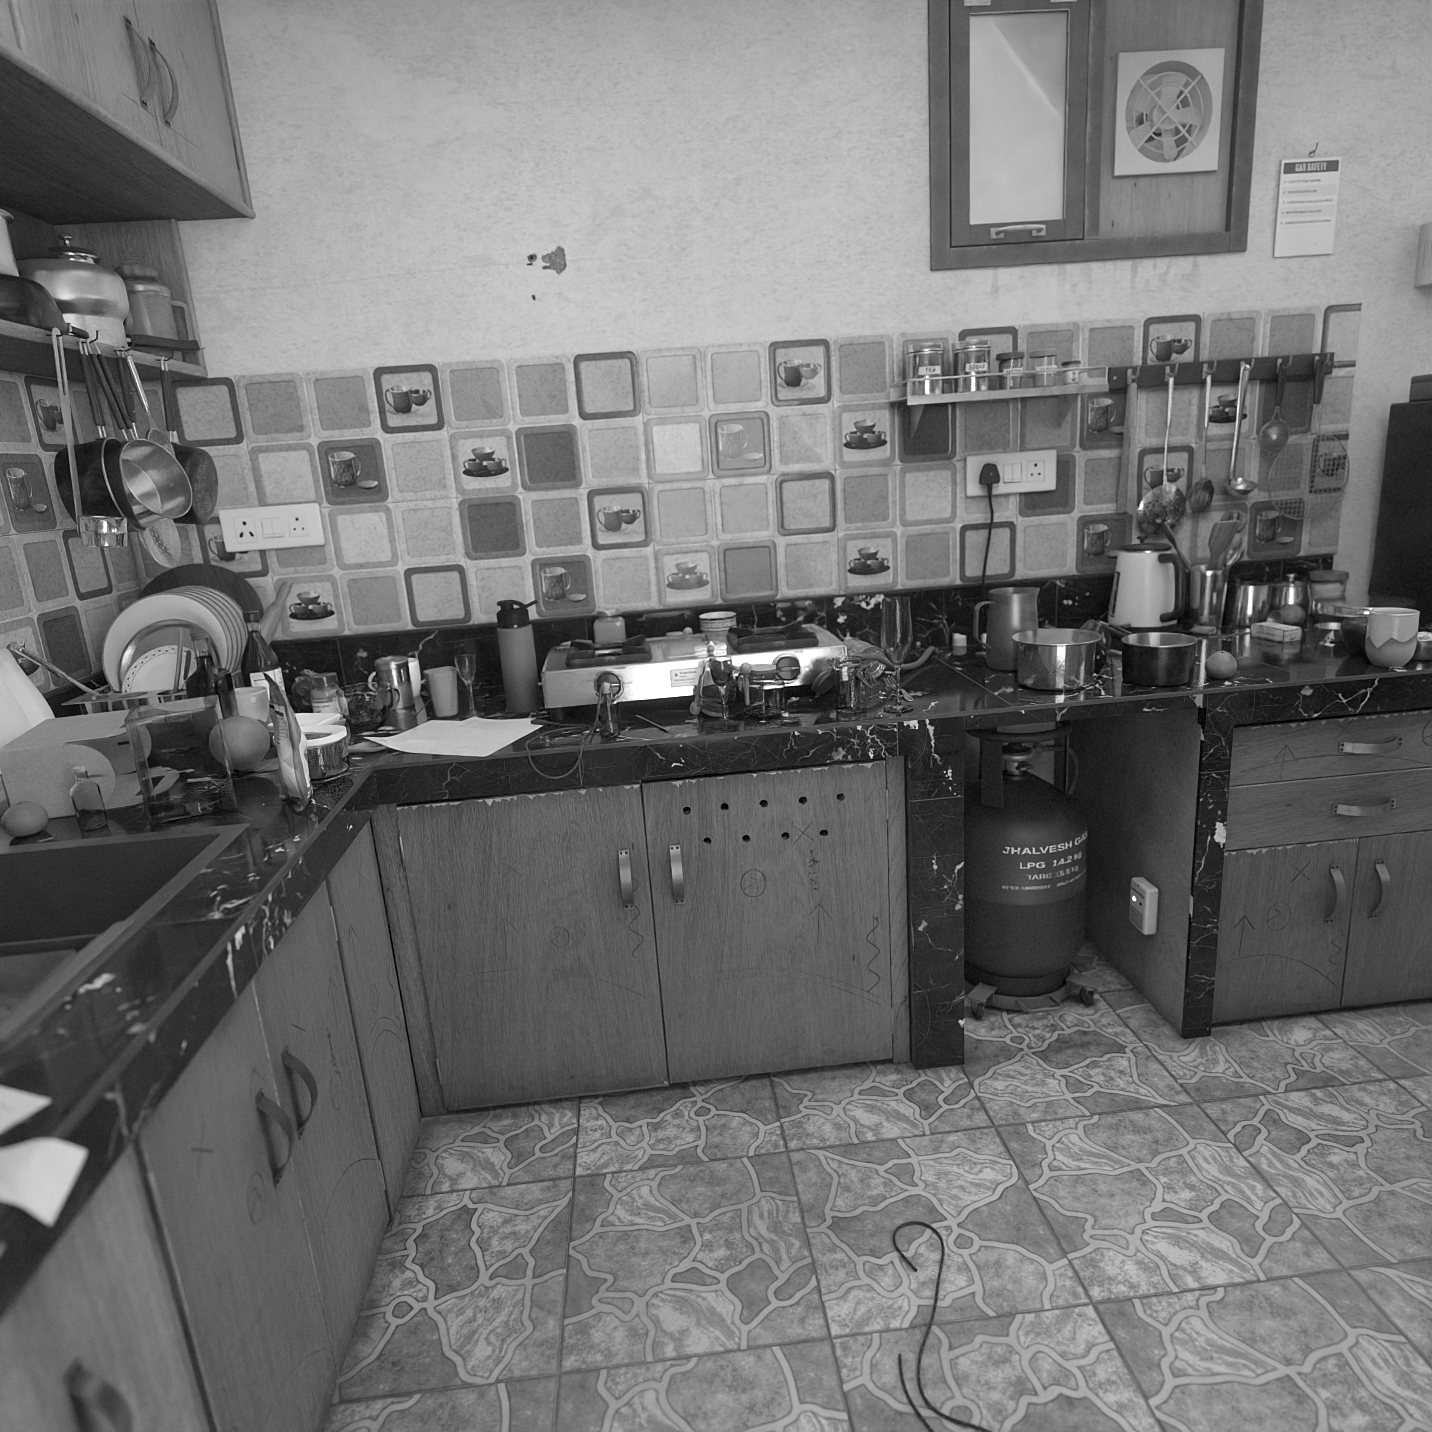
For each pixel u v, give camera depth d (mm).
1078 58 2152
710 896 1891
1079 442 2372
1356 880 2007
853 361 2279
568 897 1865
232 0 1996
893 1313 1449
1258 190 2263
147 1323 923
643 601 2381
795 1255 1567
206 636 1805
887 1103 1914
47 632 1903
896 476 2355
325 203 2105
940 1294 1476
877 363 2284
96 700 1844
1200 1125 1792
